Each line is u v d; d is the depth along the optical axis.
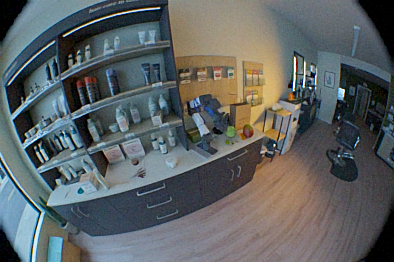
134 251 0.815
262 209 1.154
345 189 0.726
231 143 1.058
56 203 0.463
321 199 0.890
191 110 0.973
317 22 0.647
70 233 0.728
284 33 1.221
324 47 1.471
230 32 0.968
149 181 0.769
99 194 0.642
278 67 1.471
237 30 0.979
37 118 0.477
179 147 1.101
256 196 1.344
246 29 1.003
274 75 1.500
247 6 0.836
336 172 1.081
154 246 0.905
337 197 0.738
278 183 1.422
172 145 1.104
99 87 0.745
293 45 1.424
